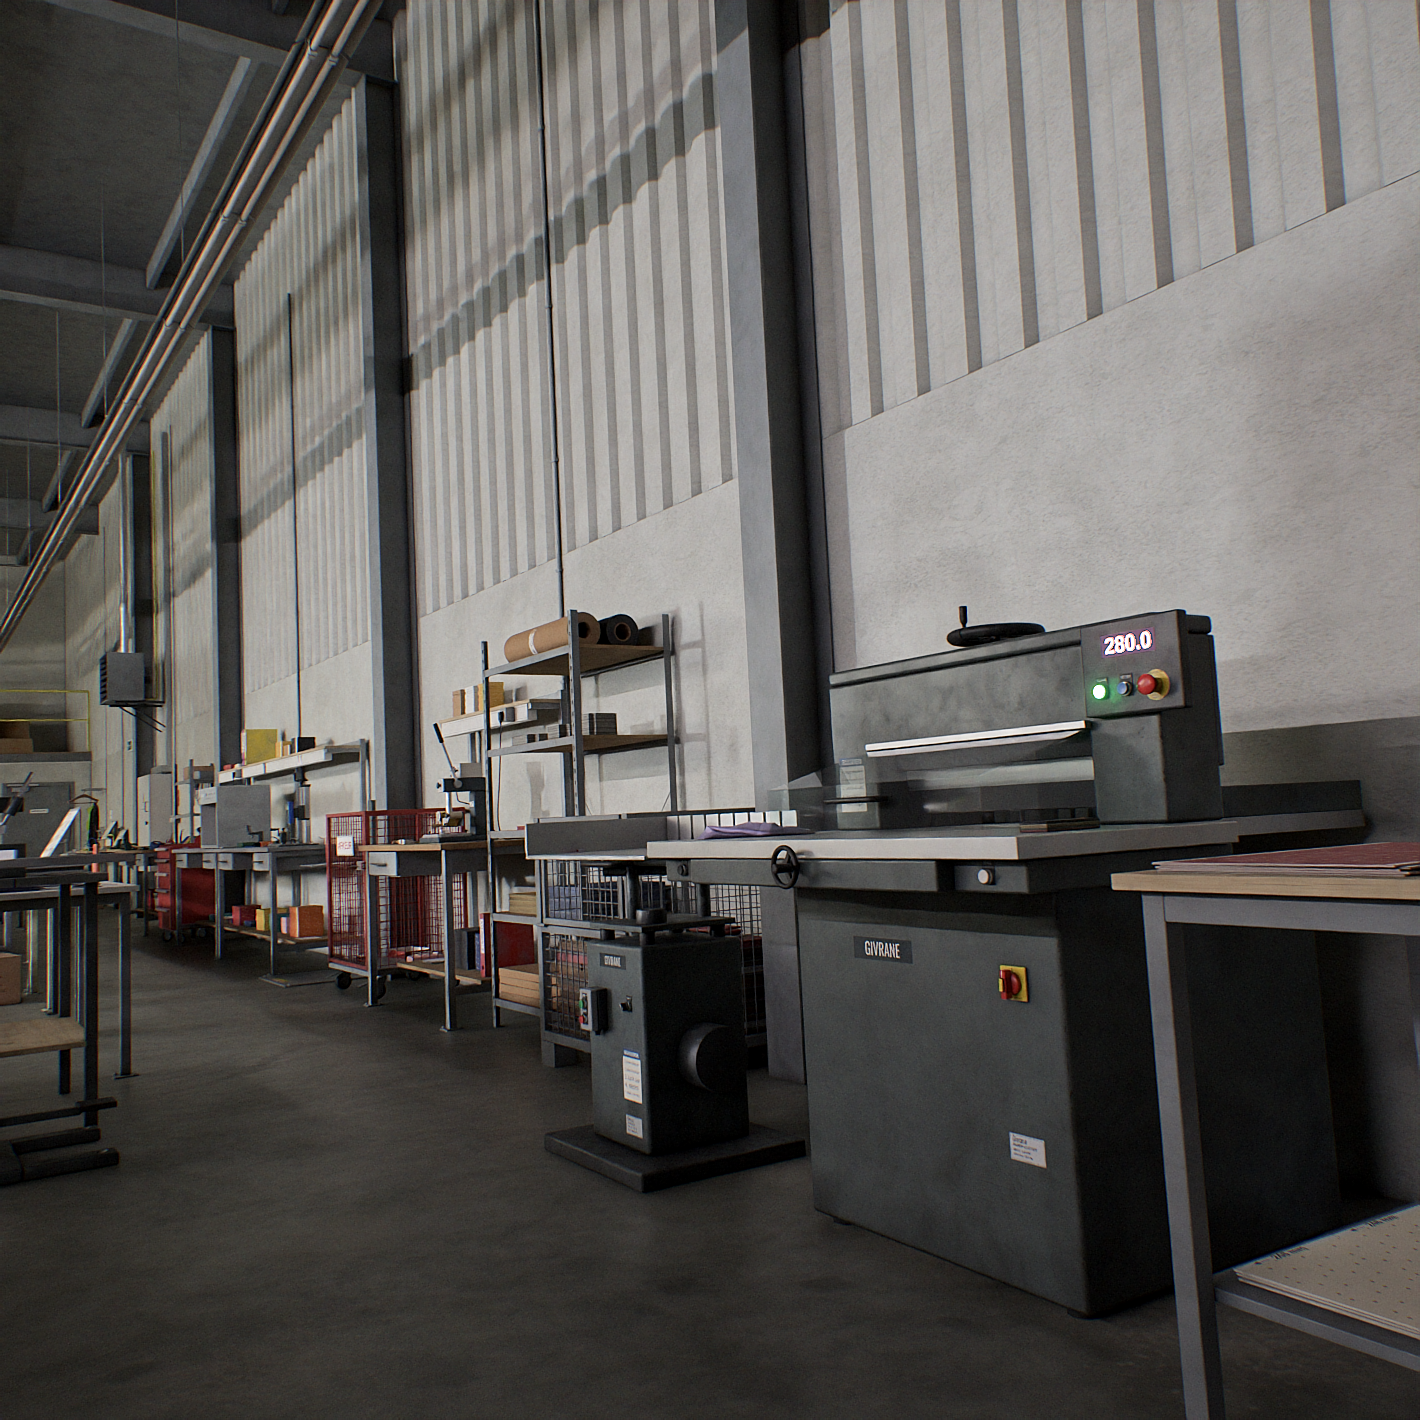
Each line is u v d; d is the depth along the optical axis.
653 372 6.020
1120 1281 2.436
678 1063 3.593
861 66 4.791
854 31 4.805
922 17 4.522
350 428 10.067
